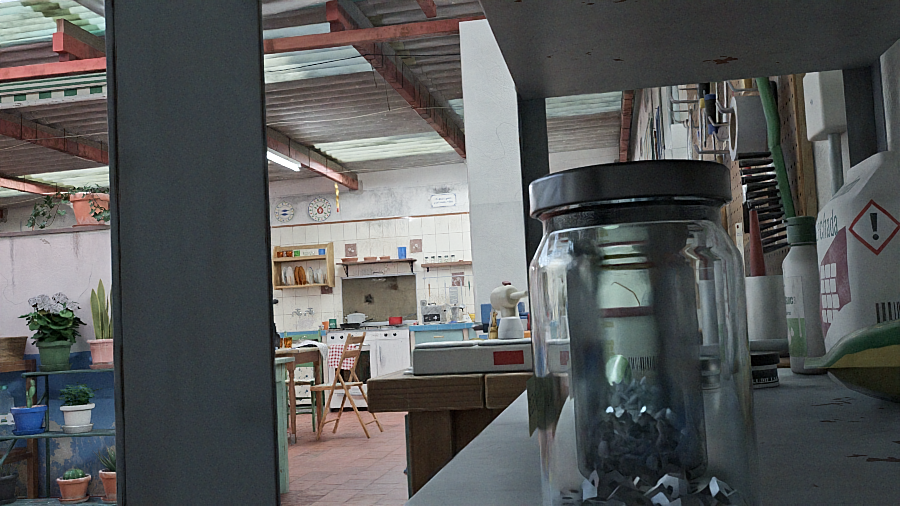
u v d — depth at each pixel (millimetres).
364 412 9283
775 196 1411
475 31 4243
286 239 10285
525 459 462
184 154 168
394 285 10024
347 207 10180
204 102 168
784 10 789
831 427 520
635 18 788
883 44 913
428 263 9879
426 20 5291
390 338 9390
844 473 383
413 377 1177
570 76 970
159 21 171
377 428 7827
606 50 880
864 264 705
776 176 1373
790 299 905
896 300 697
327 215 10197
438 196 9987
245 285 165
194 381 165
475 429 1206
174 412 165
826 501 332
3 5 4571
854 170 779
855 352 587
